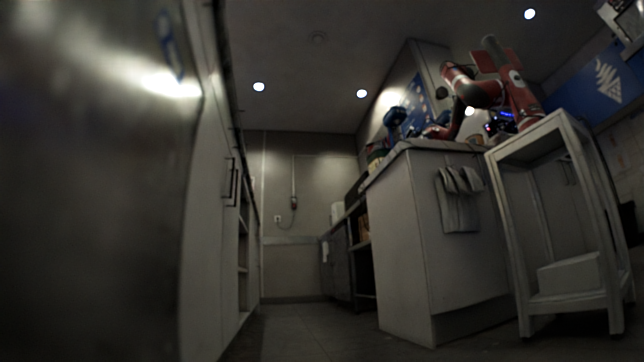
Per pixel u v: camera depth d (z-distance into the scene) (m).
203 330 0.444
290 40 2.461
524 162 0.997
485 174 1.184
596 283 0.496
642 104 1.582
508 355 0.576
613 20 0.692
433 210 1.037
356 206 1.951
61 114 0.120
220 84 0.637
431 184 1.086
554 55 2.515
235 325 0.830
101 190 0.174
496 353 0.621
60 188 0.122
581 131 0.677
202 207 0.515
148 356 0.213
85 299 0.135
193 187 0.453
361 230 2.062
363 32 2.419
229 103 0.788
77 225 0.139
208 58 0.493
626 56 0.508
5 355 0.051
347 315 1.929
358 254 2.203
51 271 0.105
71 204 0.134
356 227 2.299
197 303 0.431
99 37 0.146
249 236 1.555
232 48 2.463
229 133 0.827
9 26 0.061
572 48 2.343
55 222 0.115
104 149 0.177
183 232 0.390
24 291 0.079
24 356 0.063
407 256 1.089
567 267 0.600
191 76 0.401
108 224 0.182
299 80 3.042
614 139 1.995
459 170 1.154
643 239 1.561
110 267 0.178
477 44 2.517
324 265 3.124
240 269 1.138
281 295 3.103
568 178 1.372
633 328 0.357
